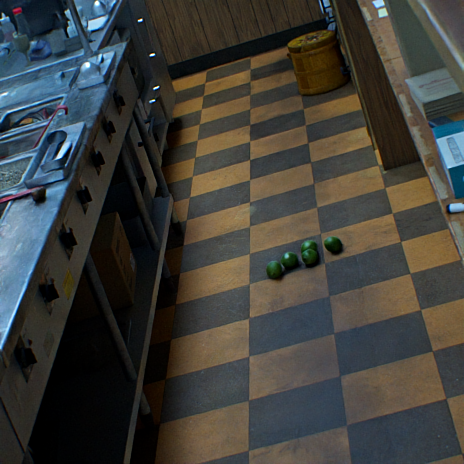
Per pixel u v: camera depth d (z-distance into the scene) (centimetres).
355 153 584.8
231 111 718.2
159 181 548.1
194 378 424.6
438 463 333.4
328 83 691.9
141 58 669.5
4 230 337.9
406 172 541.3
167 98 696.9
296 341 426.3
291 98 703.9
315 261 479.1
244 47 826.1
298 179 576.2
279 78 752.7
